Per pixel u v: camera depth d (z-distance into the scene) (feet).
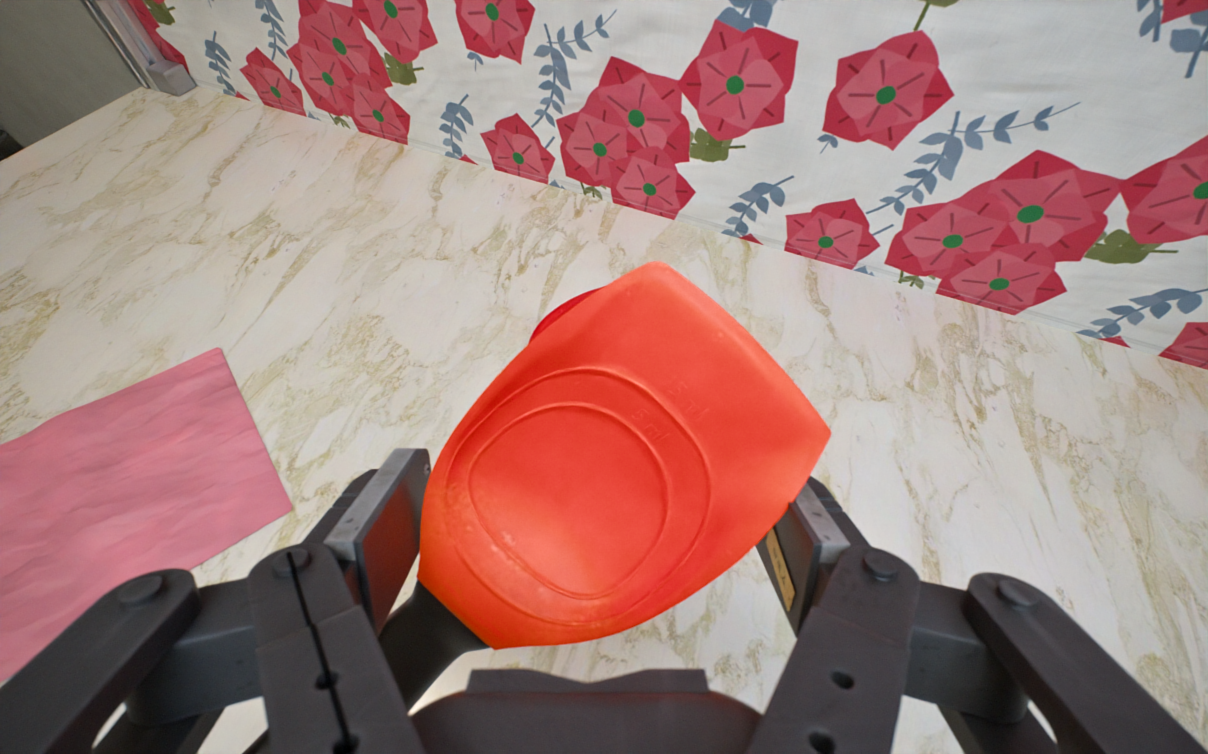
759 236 1.578
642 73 1.336
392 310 1.410
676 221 1.652
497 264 1.521
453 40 1.471
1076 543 1.087
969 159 1.197
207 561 1.025
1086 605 1.017
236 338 1.343
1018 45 1.011
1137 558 1.072
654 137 1.461
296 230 1.585
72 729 0.190
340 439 1.185
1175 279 1.223
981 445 1.215
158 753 0.241
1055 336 1.413
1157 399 1.302
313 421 1.210
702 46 1.231
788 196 1.441
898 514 1.114
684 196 1.572
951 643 0.258
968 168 1.212
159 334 1.345
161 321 1.370
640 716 0.201
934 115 1.156
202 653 0.248
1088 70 1.000
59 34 3.053
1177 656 0.969
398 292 1.449
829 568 0.301
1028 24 0.982
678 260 1.549
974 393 1.299
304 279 1.469
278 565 0.262
